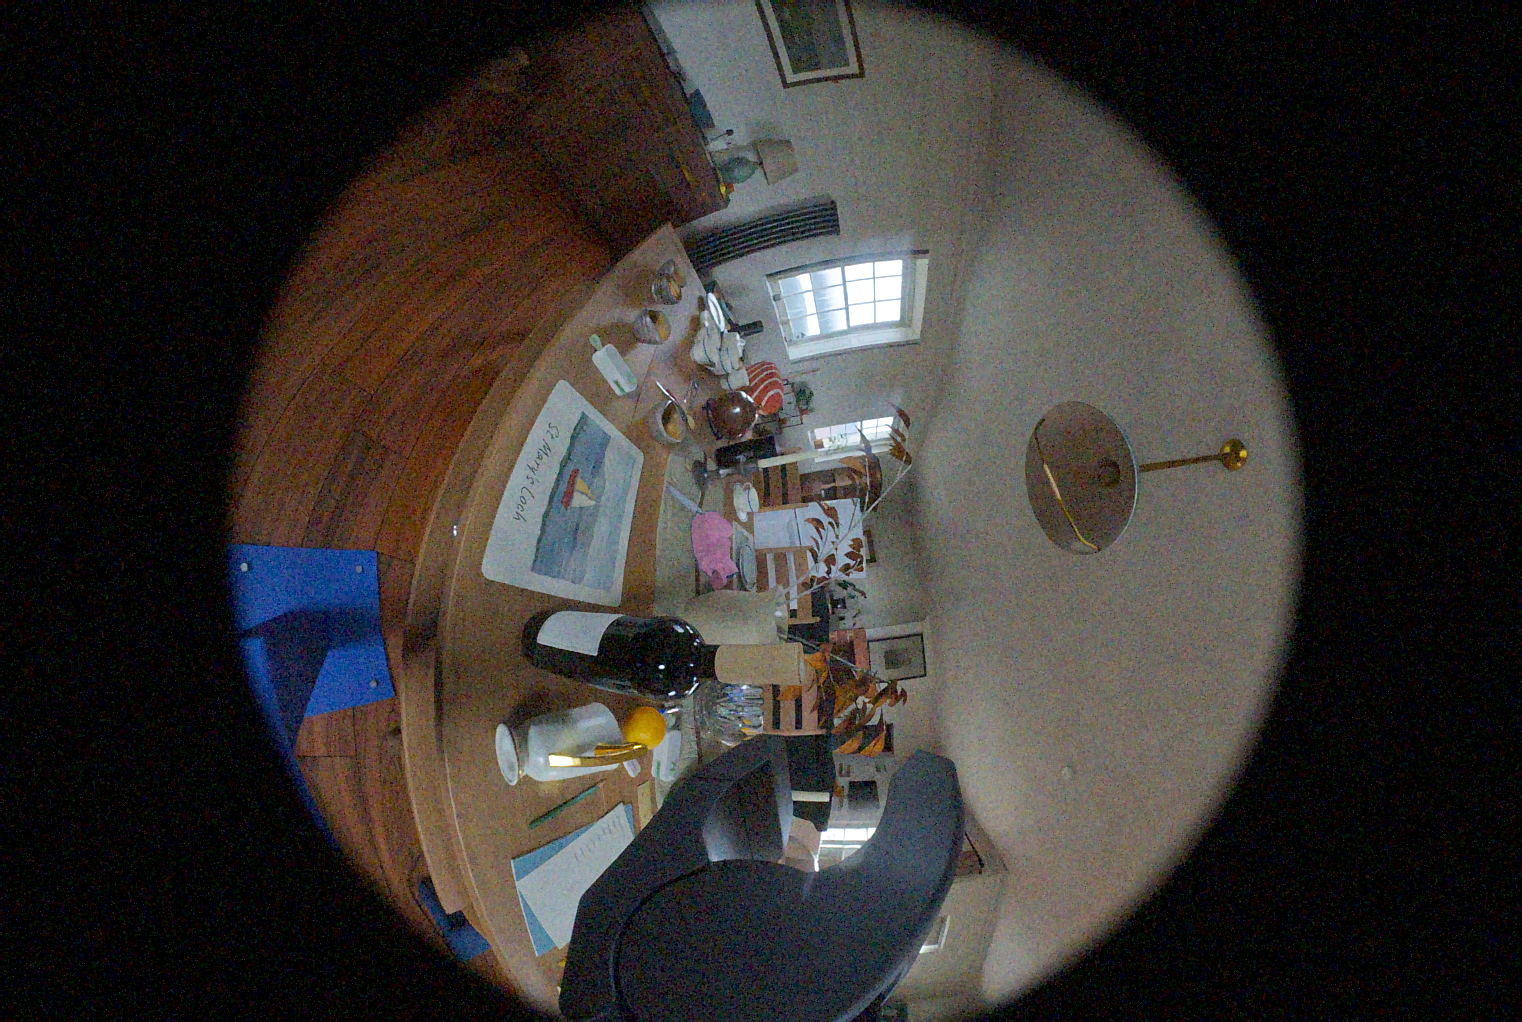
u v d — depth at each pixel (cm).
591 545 34.1
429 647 23.5
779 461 65.5
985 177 72.3
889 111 52.6
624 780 27.9
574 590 30.0
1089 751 74.5
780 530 173.0
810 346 274.4
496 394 40.3
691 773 42.1
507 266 60.0
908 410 349.2
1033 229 69.4
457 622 15.5
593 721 22.0
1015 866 83.4
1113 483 37.5
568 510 30.9
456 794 8.7
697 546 65.1
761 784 8.1
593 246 106.5
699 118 56.3
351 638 19.5
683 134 59.5
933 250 146.9
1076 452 46.2
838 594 592.0
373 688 21.1
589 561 33.3
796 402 314.1
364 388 24.0
